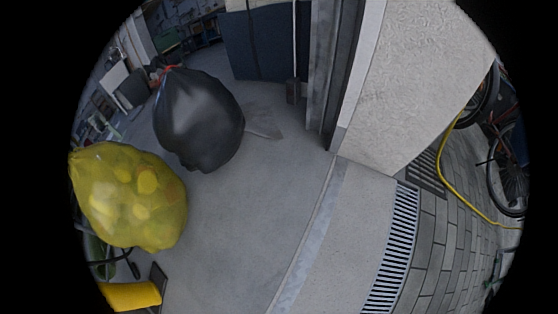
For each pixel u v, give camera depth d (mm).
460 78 78
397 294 226
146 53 406
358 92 227
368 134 306
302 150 439
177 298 196
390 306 212
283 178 395
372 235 319
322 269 285
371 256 293
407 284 236
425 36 71
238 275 270
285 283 268
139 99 767
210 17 1148
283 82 623
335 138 373
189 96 202
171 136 209
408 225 323
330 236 323
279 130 477
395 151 305
